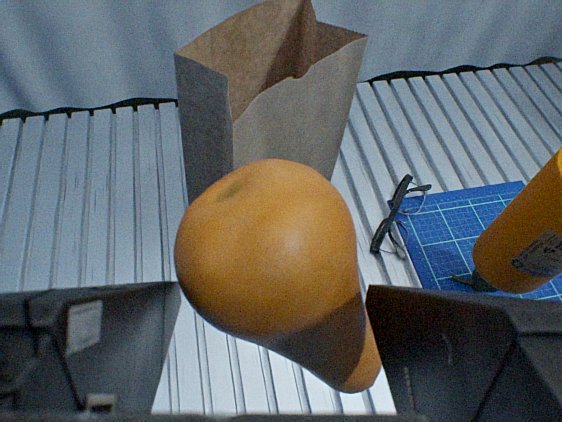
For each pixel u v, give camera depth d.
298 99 0.325
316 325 0.134
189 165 0.405
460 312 0.083
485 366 0.073
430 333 0.098
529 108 0.705
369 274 0.520
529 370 0.062
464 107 0.699
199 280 0.125
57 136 0.620
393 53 0.701
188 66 0.302
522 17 0.687
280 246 0.117
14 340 0.061
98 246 0.523
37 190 0.579
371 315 0.151
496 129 0.676
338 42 0.346
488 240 0.420
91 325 0.075
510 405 0.067
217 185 0.145
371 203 0.580
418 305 0.106
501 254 0.401
